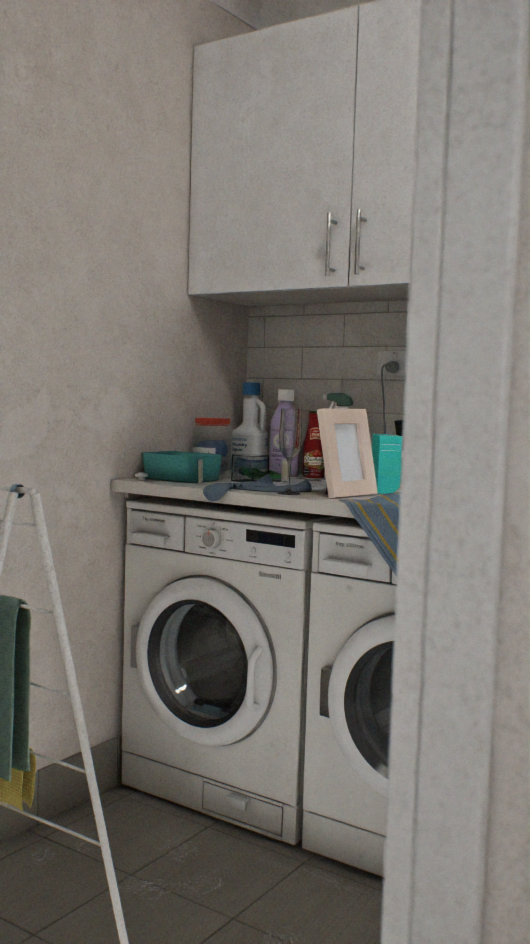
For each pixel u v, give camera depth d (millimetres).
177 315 2714
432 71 541
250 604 2327
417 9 2279
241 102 2594
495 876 556
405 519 566
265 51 2540
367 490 2278
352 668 2109
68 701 2447
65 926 1928
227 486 2305
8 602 1588
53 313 2306
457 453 544
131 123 2493
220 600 2312
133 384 2574
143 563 2518
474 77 527
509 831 550
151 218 2588
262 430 2865
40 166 2237
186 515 2515
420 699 568
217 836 2345
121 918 1713
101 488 2495
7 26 2125
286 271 2536
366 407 2785
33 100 2204
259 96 2559
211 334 2859
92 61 2356
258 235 2584
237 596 2316
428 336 551
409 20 2292
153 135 2570
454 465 546
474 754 547
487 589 538
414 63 2291
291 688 2258
